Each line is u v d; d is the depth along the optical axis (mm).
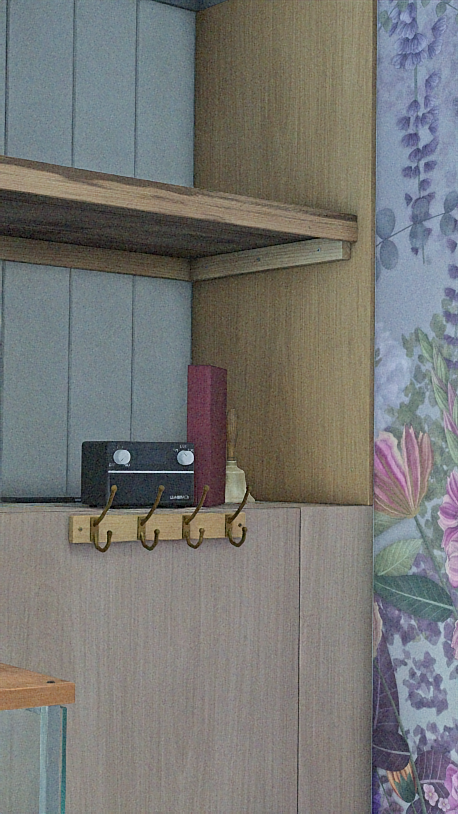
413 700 2288
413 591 2295
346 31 2438
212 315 2694
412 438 2308
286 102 2551
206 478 2222
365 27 2403
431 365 2281
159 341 2692
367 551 2358
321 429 2454
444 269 2267
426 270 2296
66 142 2566
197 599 2126
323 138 2474
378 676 2349
